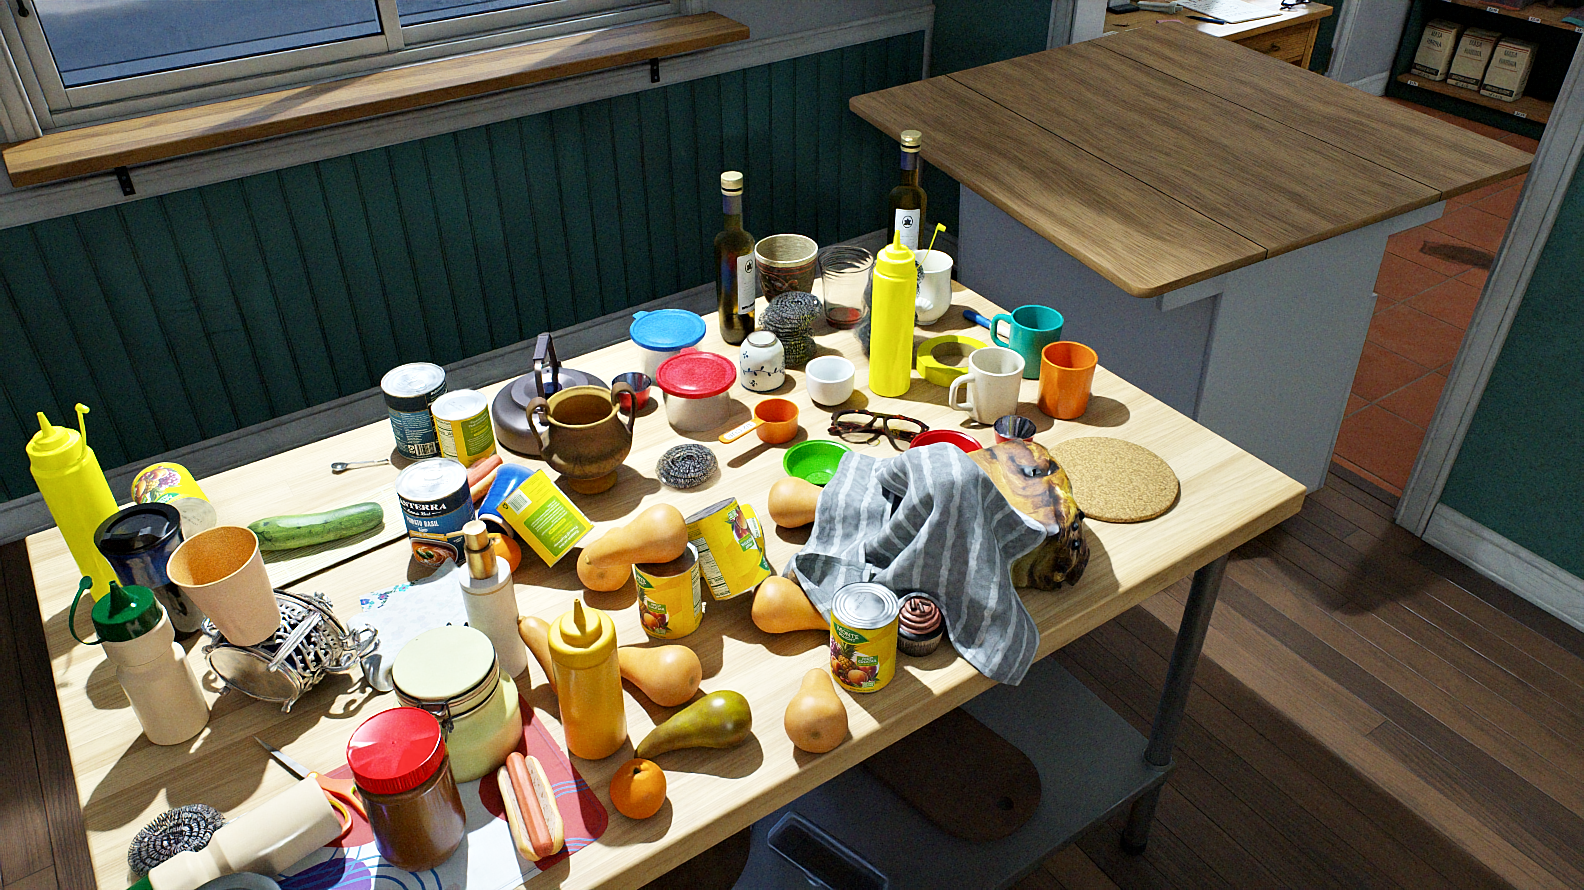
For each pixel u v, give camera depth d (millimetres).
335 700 1292
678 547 1296
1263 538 2824
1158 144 2523
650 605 1339
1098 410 1755
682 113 3333
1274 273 2306
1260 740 2318
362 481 1621
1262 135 2527
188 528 1494
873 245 4021
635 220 3420
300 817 1088
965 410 1720
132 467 2925
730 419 1741
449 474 1452
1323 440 2718
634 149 3301
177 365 2867
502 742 1198
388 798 1036
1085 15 3216
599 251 3401
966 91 2843
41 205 2526
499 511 1435
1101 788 1924
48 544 1514
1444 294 3831
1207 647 2527
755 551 1363
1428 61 5274
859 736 1247
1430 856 2099
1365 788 2221
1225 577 2711
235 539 1223
